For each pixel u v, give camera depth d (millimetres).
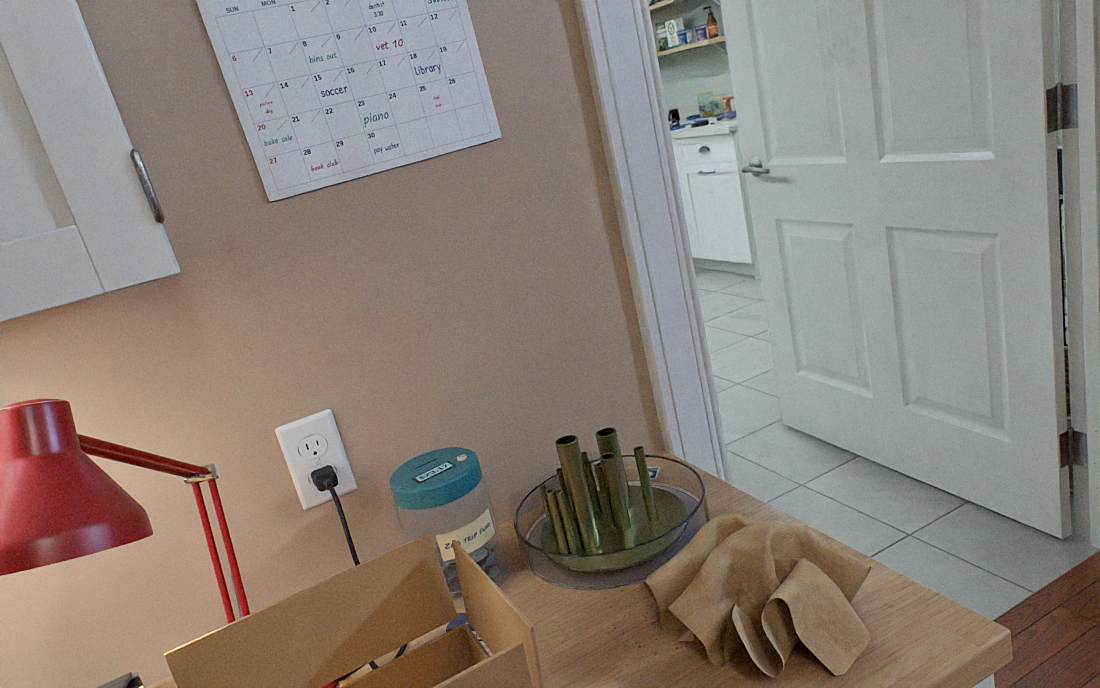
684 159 4993
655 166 1148
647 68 1116
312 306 990
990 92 1798
